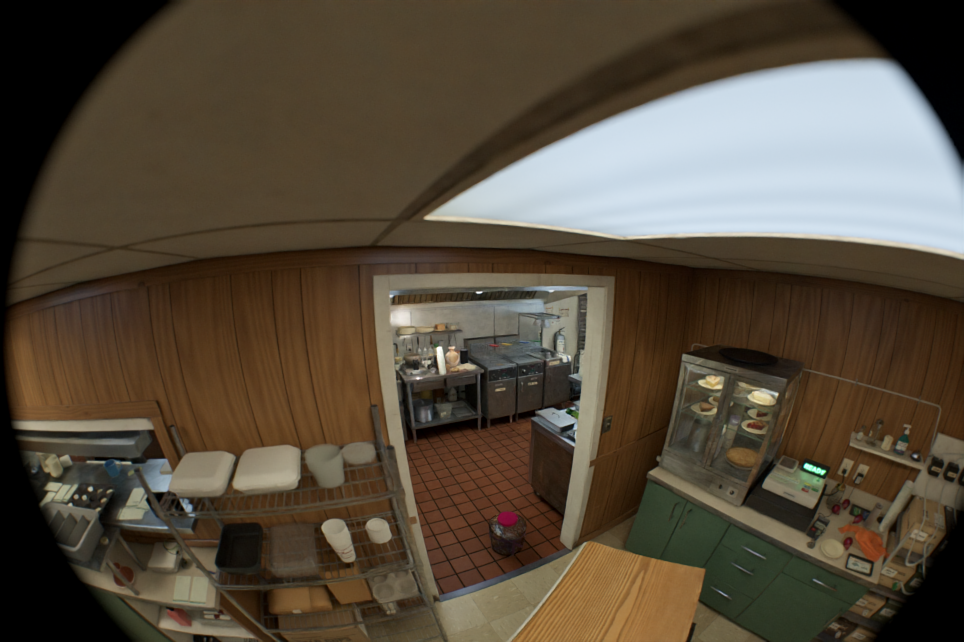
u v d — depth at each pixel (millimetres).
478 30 84
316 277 951
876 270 486
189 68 50
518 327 4808
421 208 477
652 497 1670
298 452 909
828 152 122
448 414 3976
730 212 384
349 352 1056
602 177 316
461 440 3764
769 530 982
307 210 402
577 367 4826
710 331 1897
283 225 486
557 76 123
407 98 142
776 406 1088
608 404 1765
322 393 1032
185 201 219
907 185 90
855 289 982
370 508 1197
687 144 194
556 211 529
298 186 280
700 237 625
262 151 171
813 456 1215
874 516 642
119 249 299
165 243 389
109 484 577
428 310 4231
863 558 500
